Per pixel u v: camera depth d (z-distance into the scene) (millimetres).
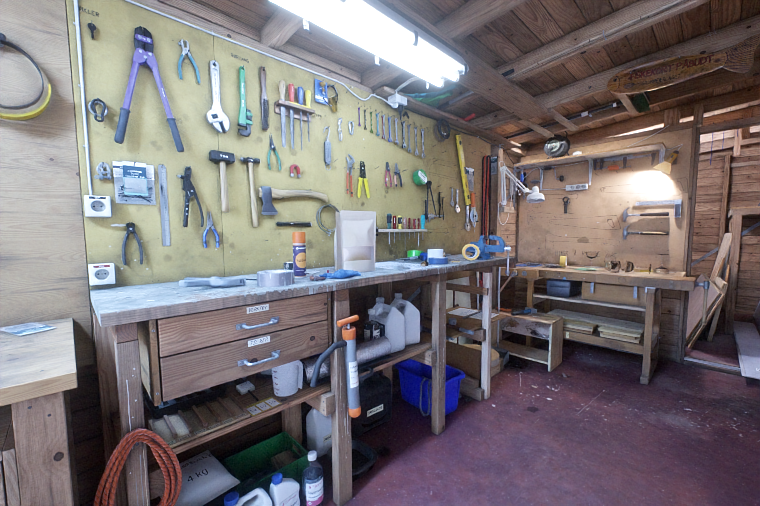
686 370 2700
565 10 1629
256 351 1097
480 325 2243
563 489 1468
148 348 921
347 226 1555
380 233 2132
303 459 1482
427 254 2174
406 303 1863
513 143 3208
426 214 2426
